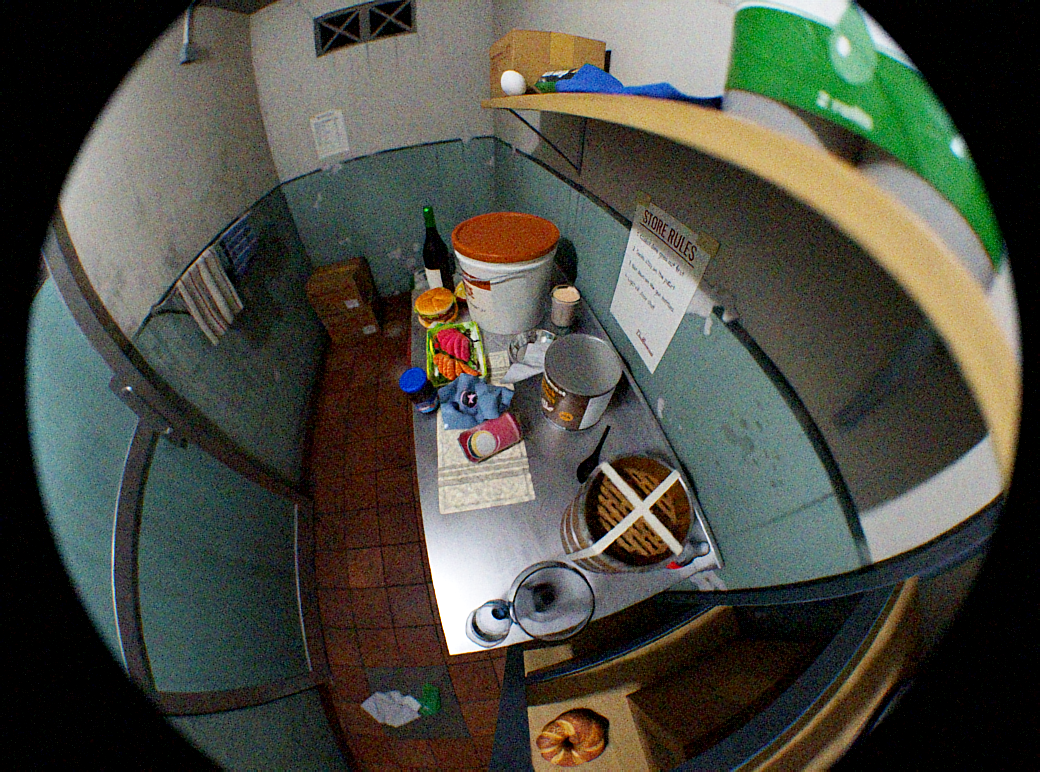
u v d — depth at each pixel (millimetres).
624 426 631
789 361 260
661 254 456
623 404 655
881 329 134
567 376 529
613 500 385
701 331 410
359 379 1782
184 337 585
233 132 627
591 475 367
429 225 710
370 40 750
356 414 1617
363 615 935
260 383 1067
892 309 117
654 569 287
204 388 681
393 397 1703
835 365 197
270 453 1042
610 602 404
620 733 205
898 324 113
